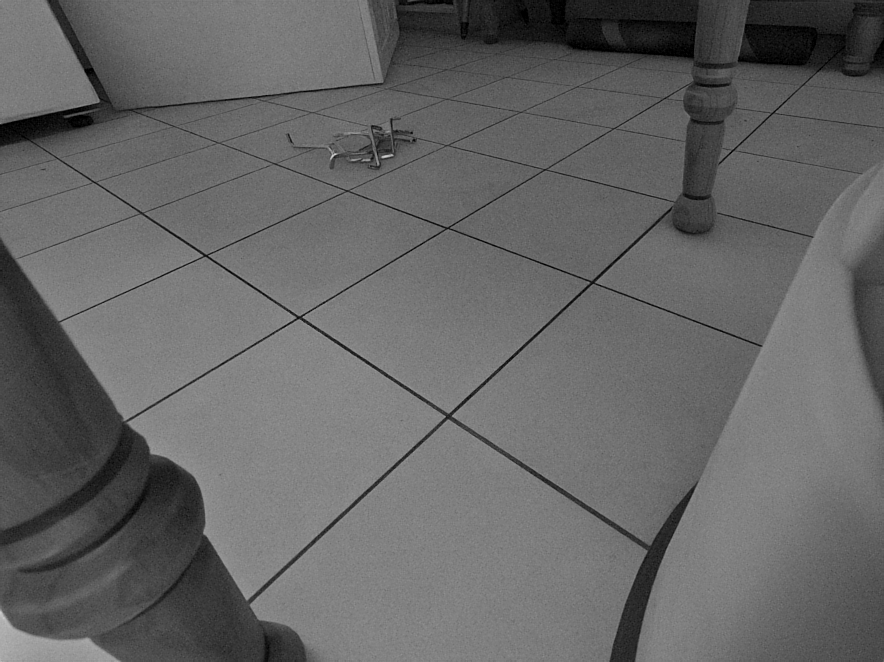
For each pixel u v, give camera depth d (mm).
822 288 108
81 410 131
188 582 171
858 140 760
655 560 238
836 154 723
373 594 277
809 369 93
